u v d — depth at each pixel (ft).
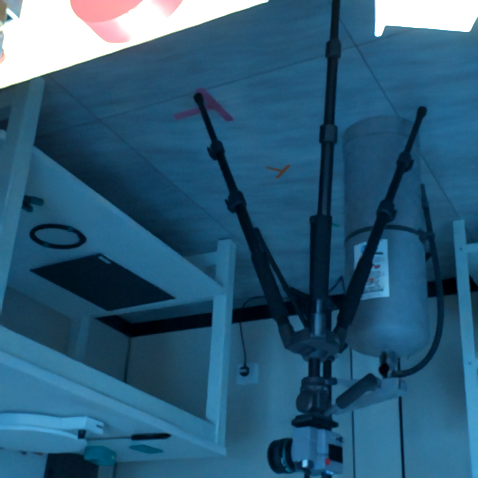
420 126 7.227
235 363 11.154
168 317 11.960
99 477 11.082
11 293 10.154
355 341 6.464
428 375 9.799
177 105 7.129
